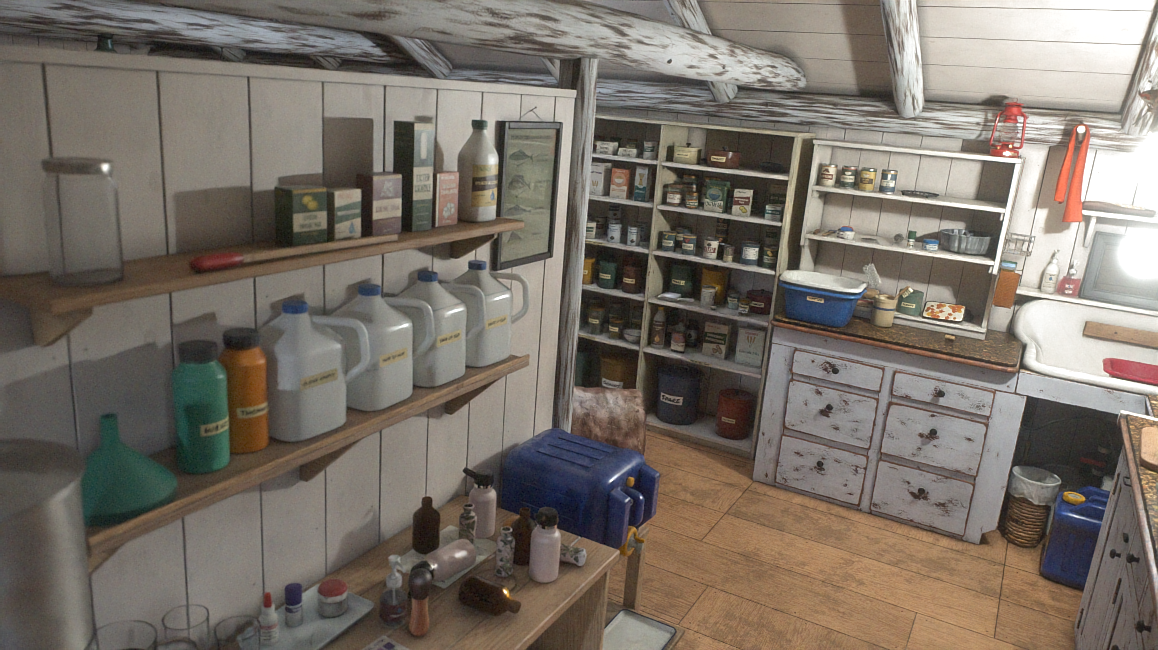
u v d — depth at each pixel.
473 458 2.410
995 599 3.545
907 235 4.430
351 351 1.716
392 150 1.870
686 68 3.099
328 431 1.633
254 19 4.629
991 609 3.470
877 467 4.137
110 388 1.393
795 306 4.190
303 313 1.586
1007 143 3.907
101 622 1.464
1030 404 3.997
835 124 4.411
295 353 1.528
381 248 1.654
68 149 1.259
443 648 1.731
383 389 1.744
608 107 5.087
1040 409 4.301
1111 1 3.198
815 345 4.178
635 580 2.668
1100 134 3.827
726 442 4.811
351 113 1.743
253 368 1.476
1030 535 3.972
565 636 2.269
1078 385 3.648
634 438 4.140
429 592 1.916
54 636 0.959
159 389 1.474
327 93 1.676
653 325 4.935
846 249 4.597
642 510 2.387
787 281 4.155
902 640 3.218
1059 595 3.614
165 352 1.470
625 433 4.143
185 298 1.484
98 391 1.376
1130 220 3.951
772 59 3.907
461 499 2.355
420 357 1.882
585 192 2.619
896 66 3.800
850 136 4.485
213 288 1.530
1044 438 4.319
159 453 1.487
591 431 4.123
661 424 4.999
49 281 1.208
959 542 4.001
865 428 4.127
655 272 4.895
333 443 1.586
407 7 1.757
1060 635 3.329
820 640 3.179
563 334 2.718
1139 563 2.384
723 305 4.847
